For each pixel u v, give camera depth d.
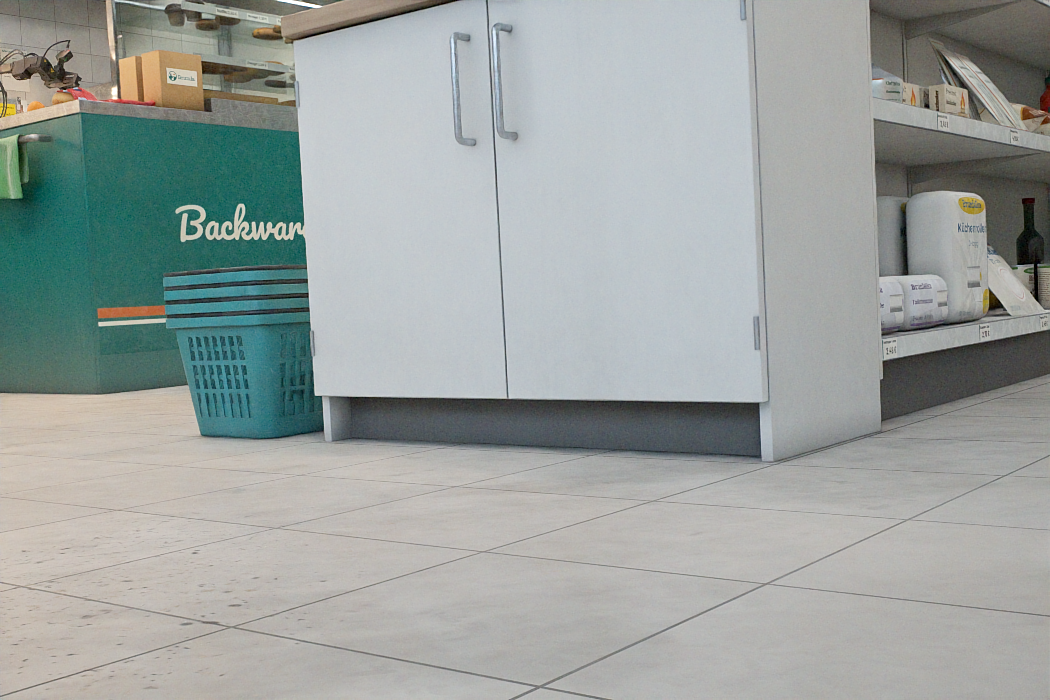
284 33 2.165
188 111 4.135
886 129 2.319
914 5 2.959
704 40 1.689
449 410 2.115
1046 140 2.880
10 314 4.157
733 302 1.691
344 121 2.121
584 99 1.816
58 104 3.890
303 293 2.336
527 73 1.876
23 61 4.476
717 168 1.691
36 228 4.023
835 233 1.852
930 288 2.296
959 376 2.397
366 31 2.074
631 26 1.758
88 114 3.846
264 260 4.379
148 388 4.006
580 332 1.851
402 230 2.057
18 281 4.112
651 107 1.748
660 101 1.738
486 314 1.959
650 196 1.759
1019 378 2.683
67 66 6.711
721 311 1.703
